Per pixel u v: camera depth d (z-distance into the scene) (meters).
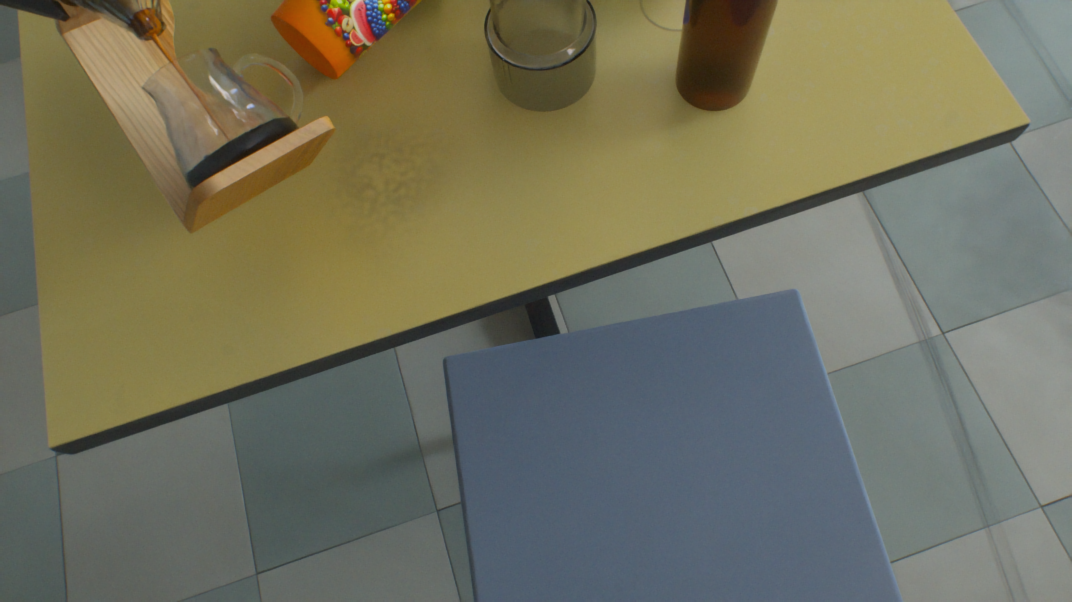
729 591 0.695
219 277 0.528
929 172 1.353
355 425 1.239
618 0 0.600
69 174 0.568
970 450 1.170
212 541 1.183
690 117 0.556
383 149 0.560
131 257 0.538
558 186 0.540
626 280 1.308
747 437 0.746
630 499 0.730
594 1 0.601
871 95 0.554
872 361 1.230
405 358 1.277
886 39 0.572
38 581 1.175
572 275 0.516
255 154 0.396
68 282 0.534
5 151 1.485
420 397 1.251
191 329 0.515
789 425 0.748
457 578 1.142
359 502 1.192
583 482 0.739
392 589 1.141
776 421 0.750
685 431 0.752
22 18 0.629
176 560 1.175
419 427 1.232
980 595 1.093
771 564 0.701
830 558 0.700
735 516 0.719
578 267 0.516
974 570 1.106
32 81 0.603
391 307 0.512
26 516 1.214
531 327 1.286
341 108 0.576
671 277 1.306
